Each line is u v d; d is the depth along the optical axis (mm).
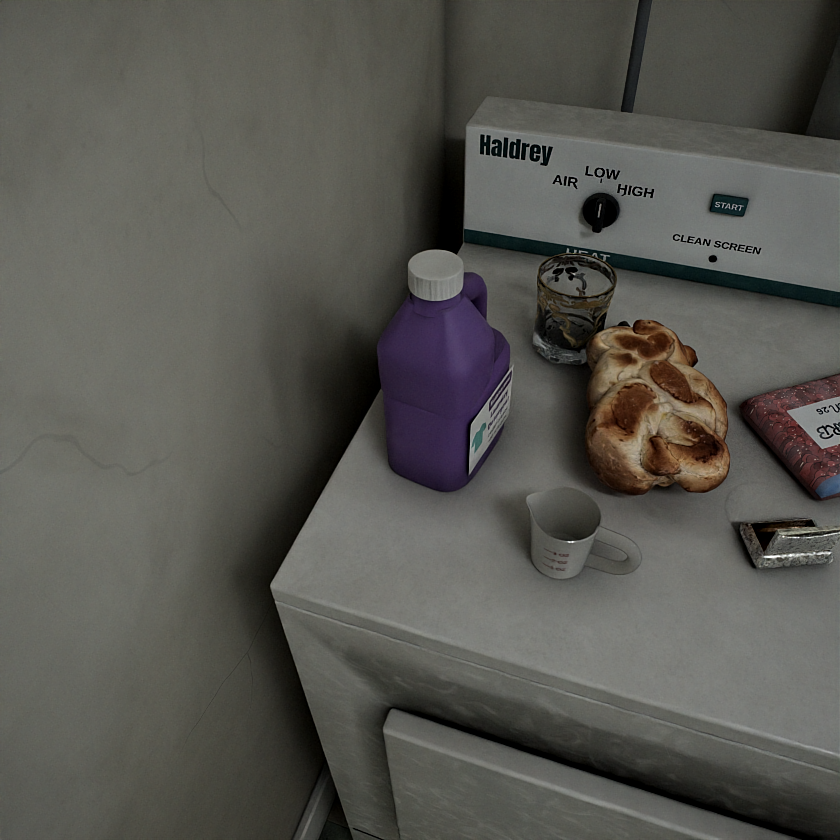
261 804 1016
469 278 619
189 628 705
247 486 758
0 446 430
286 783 1105
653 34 943
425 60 979
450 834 862
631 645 573
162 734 698
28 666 494
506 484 694
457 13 1008
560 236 942
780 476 692
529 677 575
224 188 595
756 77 936
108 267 485
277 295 727
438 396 596
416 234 1115
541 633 582
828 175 778
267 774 1013
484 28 1010
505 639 580
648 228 893
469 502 679
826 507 664
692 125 866
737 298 898
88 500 519
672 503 673
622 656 566
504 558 634
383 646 625
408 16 886
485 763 664
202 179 563
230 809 908
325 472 970
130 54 458
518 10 978
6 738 487
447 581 619
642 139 840
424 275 547
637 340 731
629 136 846
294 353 796
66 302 456
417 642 598
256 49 592
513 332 859
